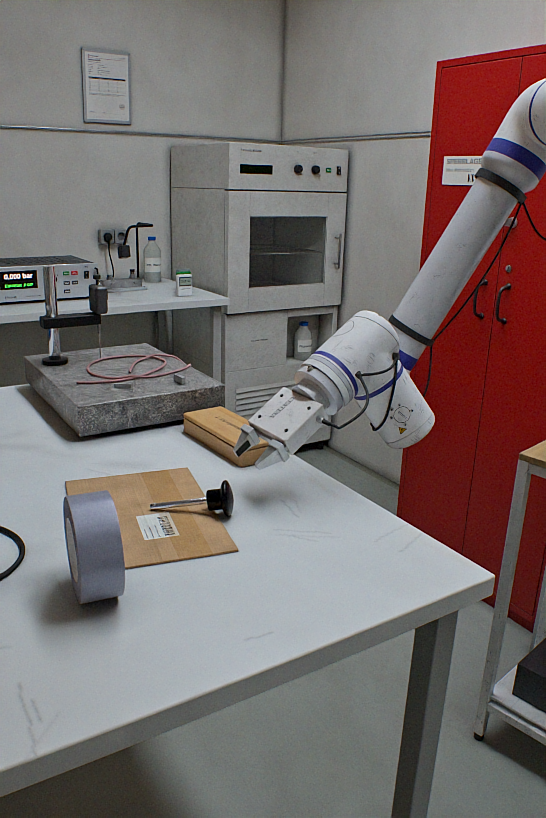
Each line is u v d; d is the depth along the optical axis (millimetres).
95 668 700
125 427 1346
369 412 1161
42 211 3181
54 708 643
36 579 854
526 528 2166
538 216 1964
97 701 654
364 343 1103
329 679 1985
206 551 926
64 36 3011
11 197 3090
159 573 877
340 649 764
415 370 2502
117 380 1438
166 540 951
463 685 1969
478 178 1207
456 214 1223
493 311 2160
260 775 1645
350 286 3416
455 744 1751
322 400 1086
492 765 1685
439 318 1245
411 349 1252
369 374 1092
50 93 3051
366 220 3241
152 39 3221
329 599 832
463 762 1694
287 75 3603
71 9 2993
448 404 2384
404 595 843
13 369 3316
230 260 3068
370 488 3267
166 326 3691
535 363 2050
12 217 3117
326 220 3288
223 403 1453
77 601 812
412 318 1239
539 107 1081
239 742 1746
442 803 1574
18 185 3091
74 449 1273
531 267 2011
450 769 1672
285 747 1733
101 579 759
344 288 3460
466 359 2284
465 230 1200
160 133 3359
